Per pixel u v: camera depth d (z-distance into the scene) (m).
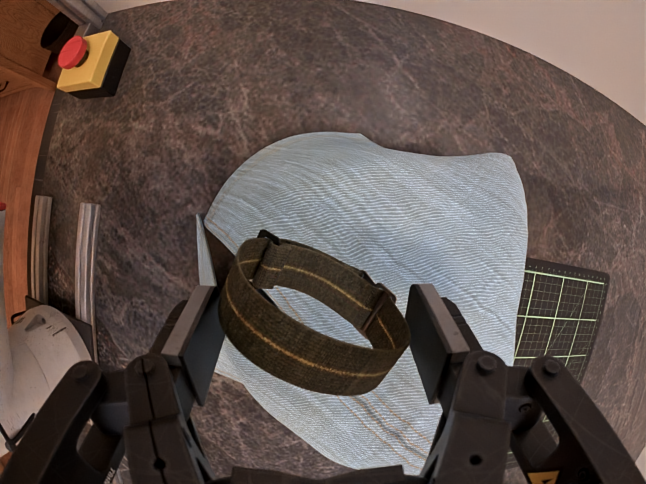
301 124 0.295
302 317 0.167
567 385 0.054
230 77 0.293
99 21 0.279
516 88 0.290
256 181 0.191
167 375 0.063
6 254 1.057
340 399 0.157
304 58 0.292
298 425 0.165
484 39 0.288
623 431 0.311
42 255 0.294
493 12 0.241
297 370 0.082
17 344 0.197
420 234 0.157
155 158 0.297
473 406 0.055
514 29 0.255
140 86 0.294
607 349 0.303
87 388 0.054
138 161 0.298
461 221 0.151
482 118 0.293
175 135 0.296
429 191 0.159
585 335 0.300
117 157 0.298
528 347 0.300
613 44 0.184
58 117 0.295
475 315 0.138
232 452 0.311
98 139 0.297
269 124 0.295
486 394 0.058
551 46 0.253
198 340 0.083
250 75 0.293
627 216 0.295
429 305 0.092
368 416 0.147
